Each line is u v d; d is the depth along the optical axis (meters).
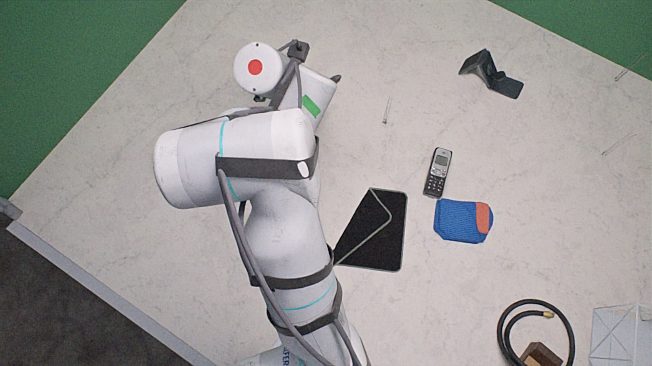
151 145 1.284
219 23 1.410
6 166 1.172
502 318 1.125
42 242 1.202
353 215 1.209
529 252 1.189
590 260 1.182
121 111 1.317
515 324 1.133
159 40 1.391
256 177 0.511
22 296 1.848
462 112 1.315
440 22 1.410
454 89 1.338
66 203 1.231
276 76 0.871
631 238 1.200
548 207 1.227
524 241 1.198
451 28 1.404
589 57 1.371
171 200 0.540
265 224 0.553
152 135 1.293
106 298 1.157
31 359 1.774
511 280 1.167
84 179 1.253
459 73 1.342
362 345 0.746
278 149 0.504
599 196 1.236
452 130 1.297
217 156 0.500
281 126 0.510
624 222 1.214
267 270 0.566
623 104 1.322
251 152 0.508
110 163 1.267
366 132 1.295
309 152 0.527
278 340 1.113
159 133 1.295
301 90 0.844
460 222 1.186
